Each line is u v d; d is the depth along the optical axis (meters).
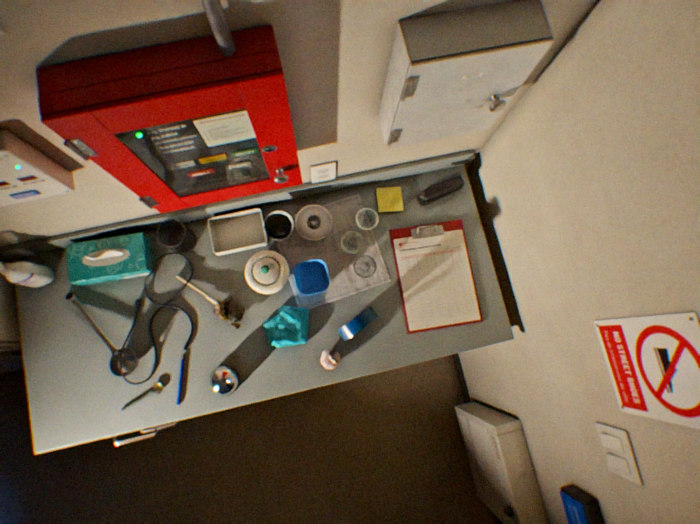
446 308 1.313
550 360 1.205
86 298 1.279
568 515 1.193
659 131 0.685
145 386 1.244
